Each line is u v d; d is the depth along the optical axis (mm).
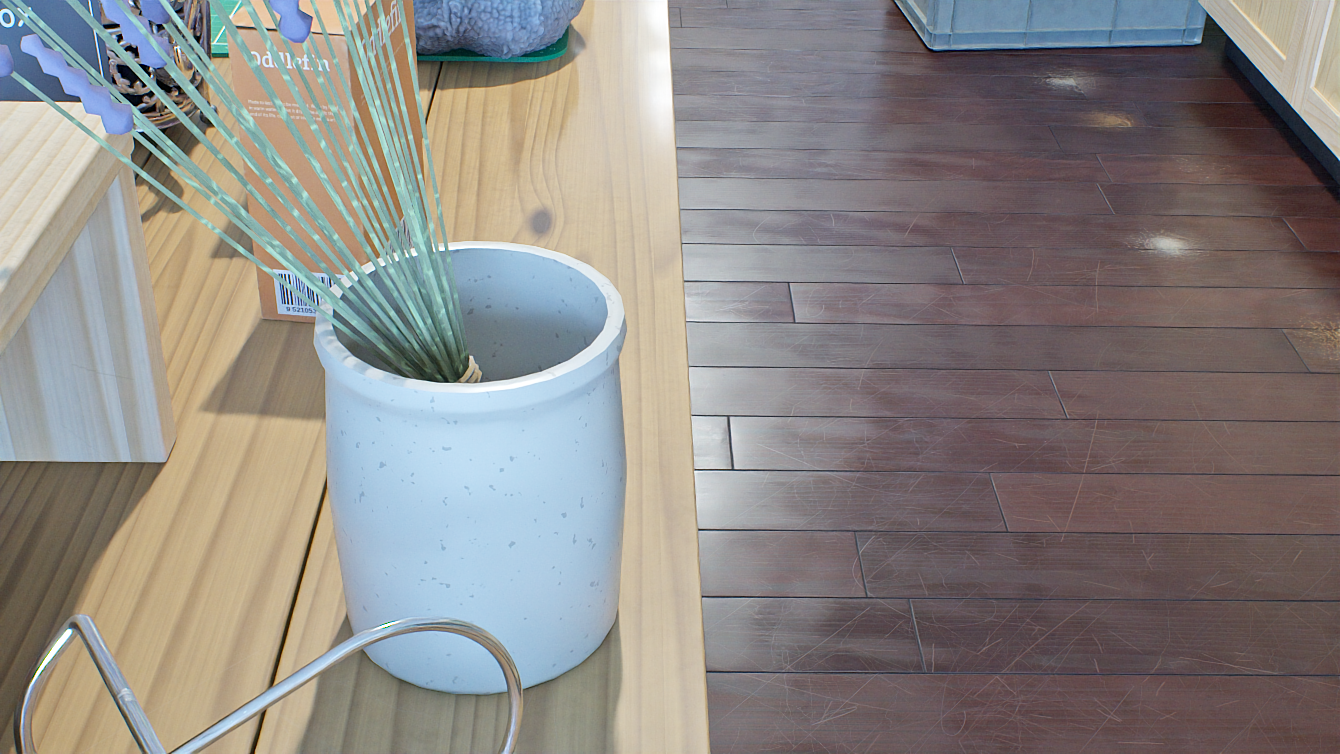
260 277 702
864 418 2195
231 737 497
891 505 2027
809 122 3059
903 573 1913
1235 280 2556
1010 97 3187
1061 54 3396
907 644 1806
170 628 539
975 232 2680
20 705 366
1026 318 2438
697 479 2066
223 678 519
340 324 481
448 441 463
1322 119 2768
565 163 861
